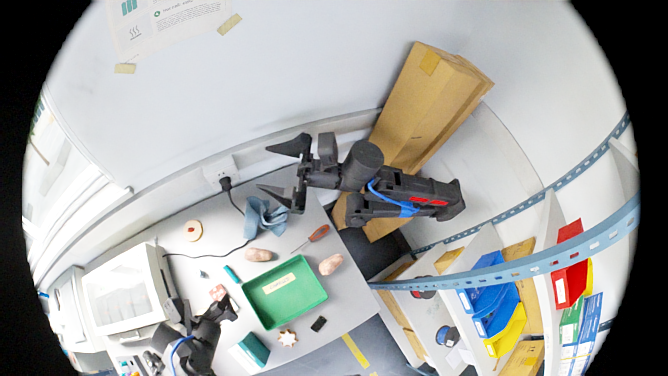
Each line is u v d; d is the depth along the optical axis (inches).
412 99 17.51
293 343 16.53
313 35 11.49
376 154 12.58
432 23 13.31
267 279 19.34
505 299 18.65
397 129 21.40
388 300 40.59
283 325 17.48
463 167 28.89
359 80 18.62
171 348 5.91
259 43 10.13
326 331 17.96
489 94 18.85
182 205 20.41
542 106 11.84
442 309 30.97
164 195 15.74
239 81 12.17
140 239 17.14
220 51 9.04
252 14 7.75
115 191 11.19
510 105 16.57
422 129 19.28
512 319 14.77
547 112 11.47
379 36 13.75
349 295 20.27
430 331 28.59
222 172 17.05
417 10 11.36
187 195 19.60
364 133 29.87
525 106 14.40
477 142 24.47
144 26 3.68
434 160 34.43
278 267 20.01
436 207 18.79
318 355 38.84
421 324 29.16
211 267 18.58
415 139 20.95
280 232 22.05
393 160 24.21
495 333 14.47
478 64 17.76
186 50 7.35
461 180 30.26
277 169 26.41
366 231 55.31
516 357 12.67
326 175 13.86
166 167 14.27
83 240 8.64
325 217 24.01
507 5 7.07
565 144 10.33
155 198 15.06
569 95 6.85
